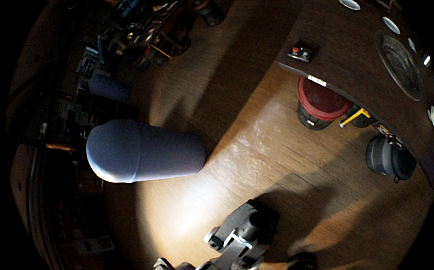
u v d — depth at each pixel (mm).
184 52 1863
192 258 1298
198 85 1593
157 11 1317
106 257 2036
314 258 680
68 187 3176
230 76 1401
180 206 1477
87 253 1559
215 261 648
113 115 1889
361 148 733
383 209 471
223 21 1608
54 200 1948
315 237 782
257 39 1310
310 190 905
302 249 804
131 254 2138
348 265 469
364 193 647
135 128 785
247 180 1168
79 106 3673
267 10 1295
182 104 1672
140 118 2157
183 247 1385
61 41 1117
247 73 1312
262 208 966
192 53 1765
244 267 788
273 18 1244
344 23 309
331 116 563
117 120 704
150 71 2288
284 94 1116
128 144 687
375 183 600
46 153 2174
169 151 978
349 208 695
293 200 956
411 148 138
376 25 196
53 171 2796
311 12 391
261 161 1138
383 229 384
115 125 662
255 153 1173
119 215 2401
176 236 1458
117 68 3946
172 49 2058
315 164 922
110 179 636
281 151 1071
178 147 1073
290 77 1104
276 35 1208
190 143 1234
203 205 1335
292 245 860
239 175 1209
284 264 832
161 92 1948
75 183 2488
